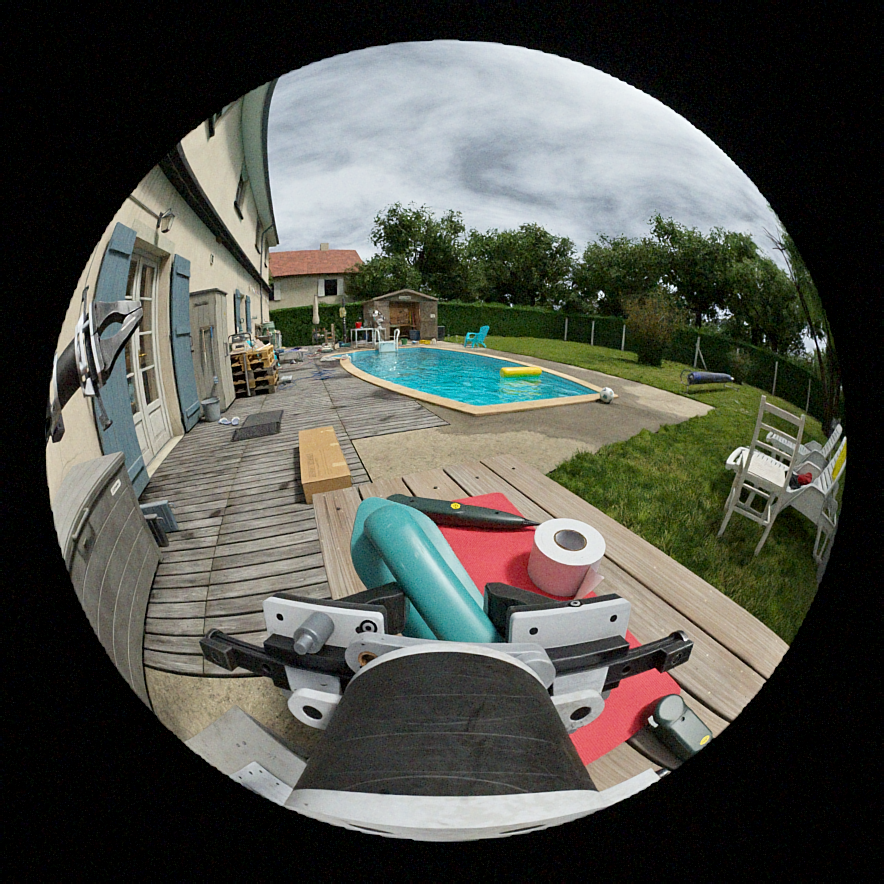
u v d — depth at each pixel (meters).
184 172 1.127
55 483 0.352
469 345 12.151
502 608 0.129
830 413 2.830
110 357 0.143
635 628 0.246
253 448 2.437
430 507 0.425
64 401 0.085
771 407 0.935
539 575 0.311
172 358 2.458
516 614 0.087
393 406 3.643
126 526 0.777
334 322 14.742
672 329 8.896
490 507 0.470
